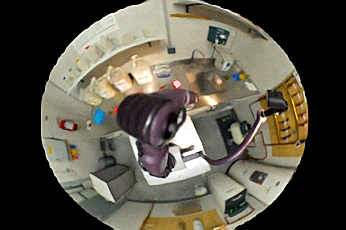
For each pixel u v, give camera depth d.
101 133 0.653
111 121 0.678
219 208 0.503
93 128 0.673
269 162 0.559
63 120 0.444
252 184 0.450
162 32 0.343
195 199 1.006
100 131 0.659
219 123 1.503
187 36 0.418
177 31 0.351
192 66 0.759
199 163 0.579
